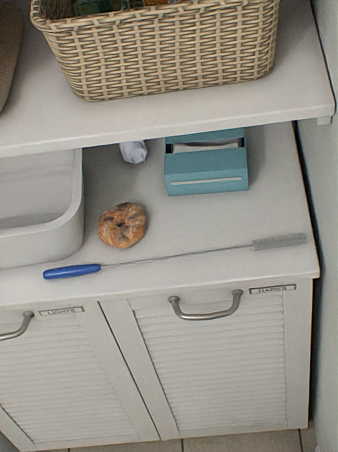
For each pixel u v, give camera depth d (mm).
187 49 825
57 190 1297
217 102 867
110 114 882
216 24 794
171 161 1223
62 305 1193
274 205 1209
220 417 1643
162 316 1252
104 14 776
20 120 900
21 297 1173
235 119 850
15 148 878
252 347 1362
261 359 1403
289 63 889
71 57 827
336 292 1042
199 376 1457
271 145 1291
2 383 1454
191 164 1212
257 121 854
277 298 1212
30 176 1328
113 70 849
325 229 1090
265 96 861
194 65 848
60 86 928
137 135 867
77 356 1358
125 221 1215
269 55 850
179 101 878
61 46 813
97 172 1315
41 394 1510
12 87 941
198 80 870
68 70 850
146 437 1723
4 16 978
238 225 1195
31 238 1124
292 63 889
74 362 1378
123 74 855
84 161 1336
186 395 1529
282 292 1184
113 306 1201
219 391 1518
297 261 1136
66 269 1172
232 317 1261
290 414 1633
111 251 1202
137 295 1159
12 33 966
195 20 788
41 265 1206
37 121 894
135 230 1189
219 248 1173
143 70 851
